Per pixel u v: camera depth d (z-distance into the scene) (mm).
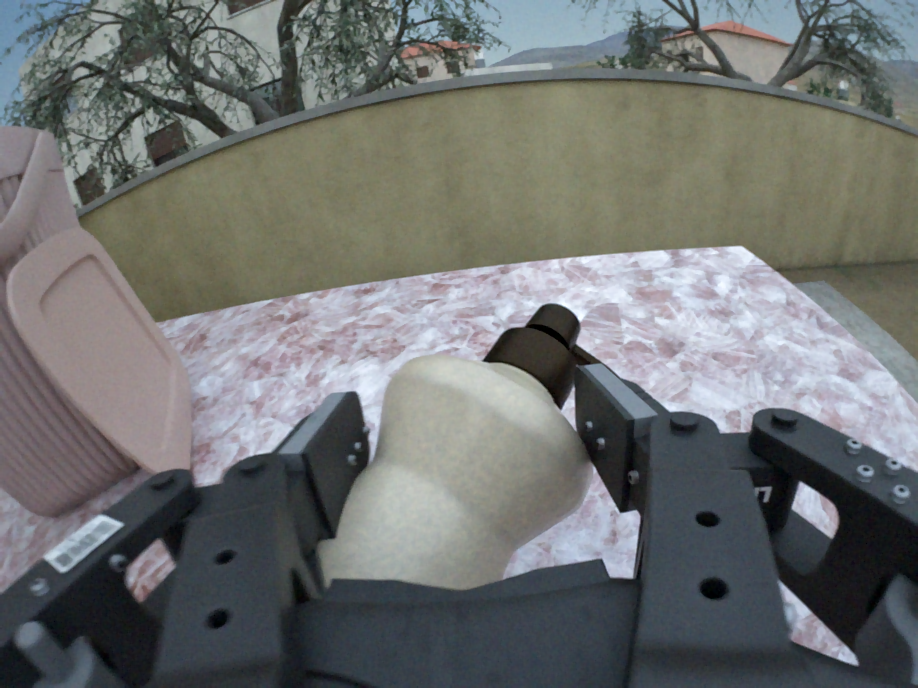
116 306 265
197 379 367
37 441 178
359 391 317
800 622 114
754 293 354
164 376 307
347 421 92
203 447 280
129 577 176
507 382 87
